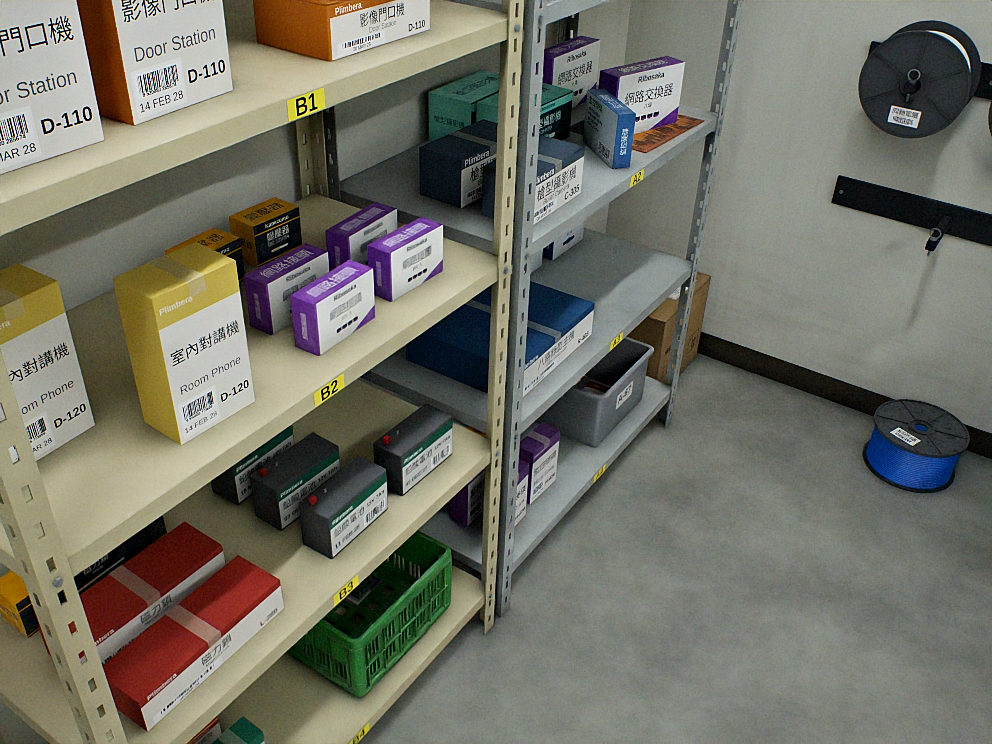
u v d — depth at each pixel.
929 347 2.620
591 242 2.533
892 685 2.011
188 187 1.557
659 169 2.847
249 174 1.662
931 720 1.940
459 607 1.990
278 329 1.377
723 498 2.491
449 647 2.063
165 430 1.166
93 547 1.022
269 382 1.274
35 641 1.392
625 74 1.989
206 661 1.335
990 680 2.027
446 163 1.717
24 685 1.328
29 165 0.861
